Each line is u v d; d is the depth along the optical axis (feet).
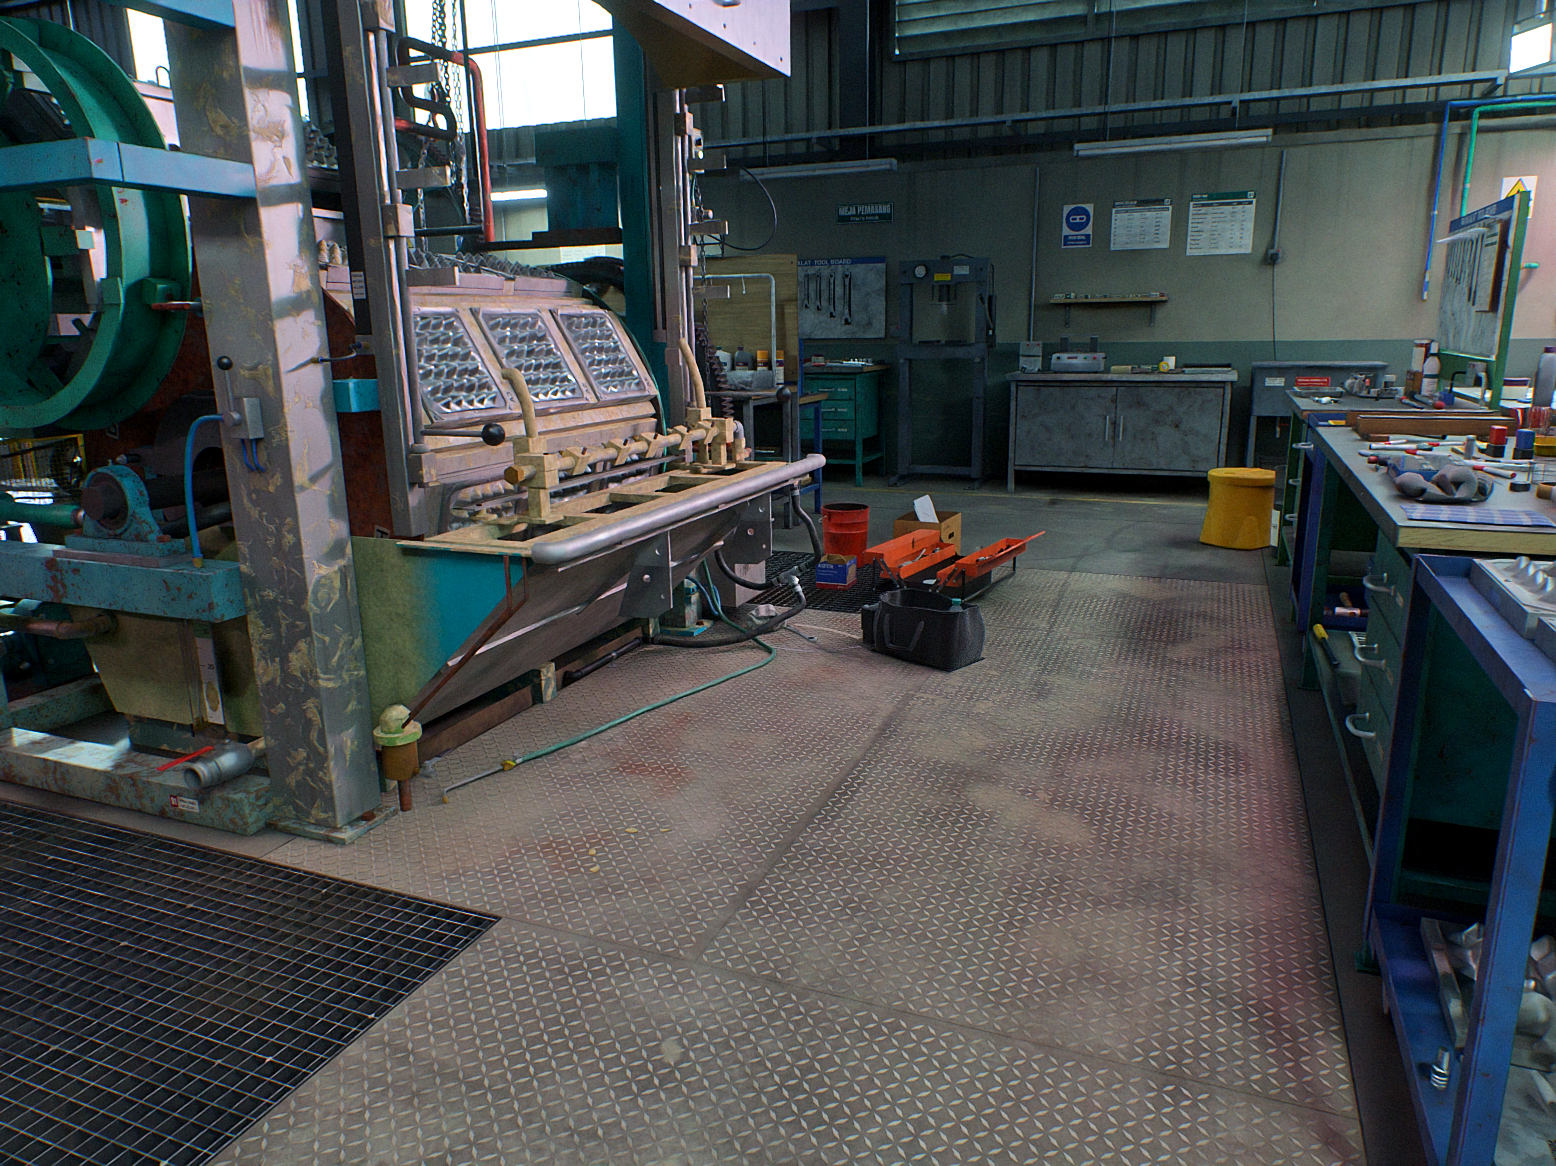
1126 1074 5.624
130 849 8.251
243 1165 5.102
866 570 17.275
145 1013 6.344
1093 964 6.591
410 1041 5.975
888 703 11.188
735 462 12.551
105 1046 5.985
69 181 6.304
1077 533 19.975
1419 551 5.849
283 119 7.389
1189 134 24.387
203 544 9.175
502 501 9.129
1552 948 5.586
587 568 9.217
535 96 30.516
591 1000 6.315
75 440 16.280
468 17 30.759
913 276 25.457
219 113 7.203
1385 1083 5.518
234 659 9.359
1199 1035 5.921
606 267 14.022
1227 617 14.195
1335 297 23.308
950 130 26.462
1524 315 22.075
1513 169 21.588
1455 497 6.313
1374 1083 5.519
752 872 7.765
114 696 10.126
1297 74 23.320
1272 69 23.520
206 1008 6.303
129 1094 5.601
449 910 7.325
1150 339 24.950
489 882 7.684
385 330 8.059
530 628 9.450
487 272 11.051
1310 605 11.251
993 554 15.378
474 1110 5.436
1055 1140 5.173
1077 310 25.425
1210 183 23.732
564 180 13.147
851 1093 5.517
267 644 8.213
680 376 12.484
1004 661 12.495
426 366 8.977
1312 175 22.950
